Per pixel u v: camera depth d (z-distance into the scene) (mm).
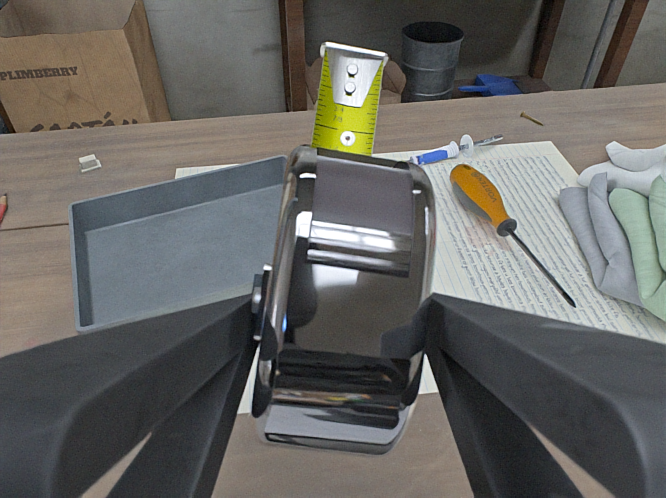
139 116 1809
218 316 93
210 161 563
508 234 455
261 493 306
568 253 451
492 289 421
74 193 524
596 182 458
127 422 59
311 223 98
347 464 318
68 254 459
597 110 634
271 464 319
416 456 321
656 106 640
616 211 429
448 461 319
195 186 489
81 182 538
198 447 88
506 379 73
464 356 90
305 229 96
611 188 473
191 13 1973
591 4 2161
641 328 391
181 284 427
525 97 661
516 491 80
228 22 2014
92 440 52
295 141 591
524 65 2311
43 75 1668
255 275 149
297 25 1540
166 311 372
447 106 646
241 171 498
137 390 62
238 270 438
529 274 433
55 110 1756
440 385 106
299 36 1563
